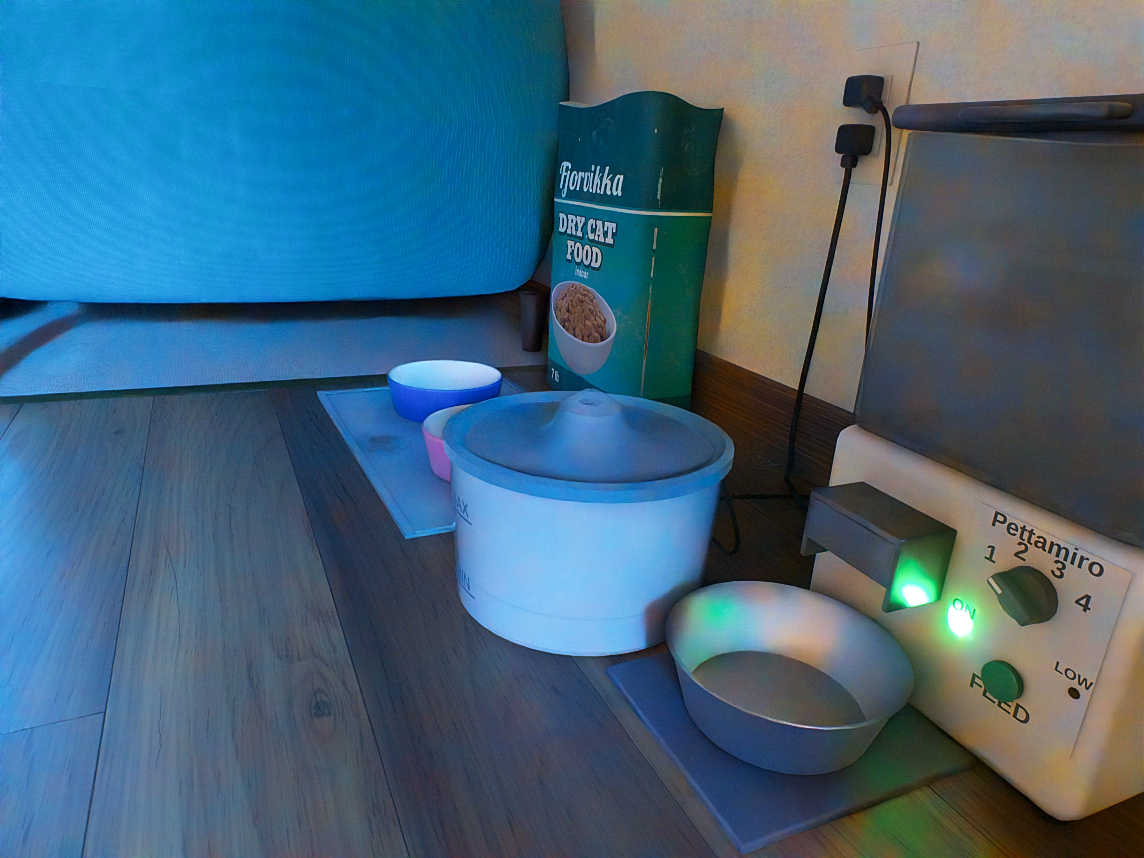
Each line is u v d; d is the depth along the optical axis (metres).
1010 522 0.382
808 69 0.765
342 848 0.351
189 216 0.960
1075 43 0.538
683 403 0.913
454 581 0.572
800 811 0.378
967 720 0.417
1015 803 0.400
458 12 1.016
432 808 0.374
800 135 0.782
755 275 0.865
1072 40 0.540
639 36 1.041
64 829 0.355
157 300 0.990
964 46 0.612
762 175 0.840
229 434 0.835
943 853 0.368
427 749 0.411
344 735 0.417
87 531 0.616
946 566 0.416
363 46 0.977
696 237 0.846
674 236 0.833
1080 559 0.353
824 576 0.506
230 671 0.463
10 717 0.420
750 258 0.870
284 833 0.357
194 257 0.979
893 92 0.670
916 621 0.441
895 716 0.447
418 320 1.456
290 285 1.040
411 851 0.351
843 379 0.758
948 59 0.626
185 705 0.434
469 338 1.336
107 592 0.536
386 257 1.077
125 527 0.625
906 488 0.438
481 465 0.464
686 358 0.894
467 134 1.068
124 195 0.926
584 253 0.920
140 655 0.473
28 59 0.852
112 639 0.487
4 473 0.711
